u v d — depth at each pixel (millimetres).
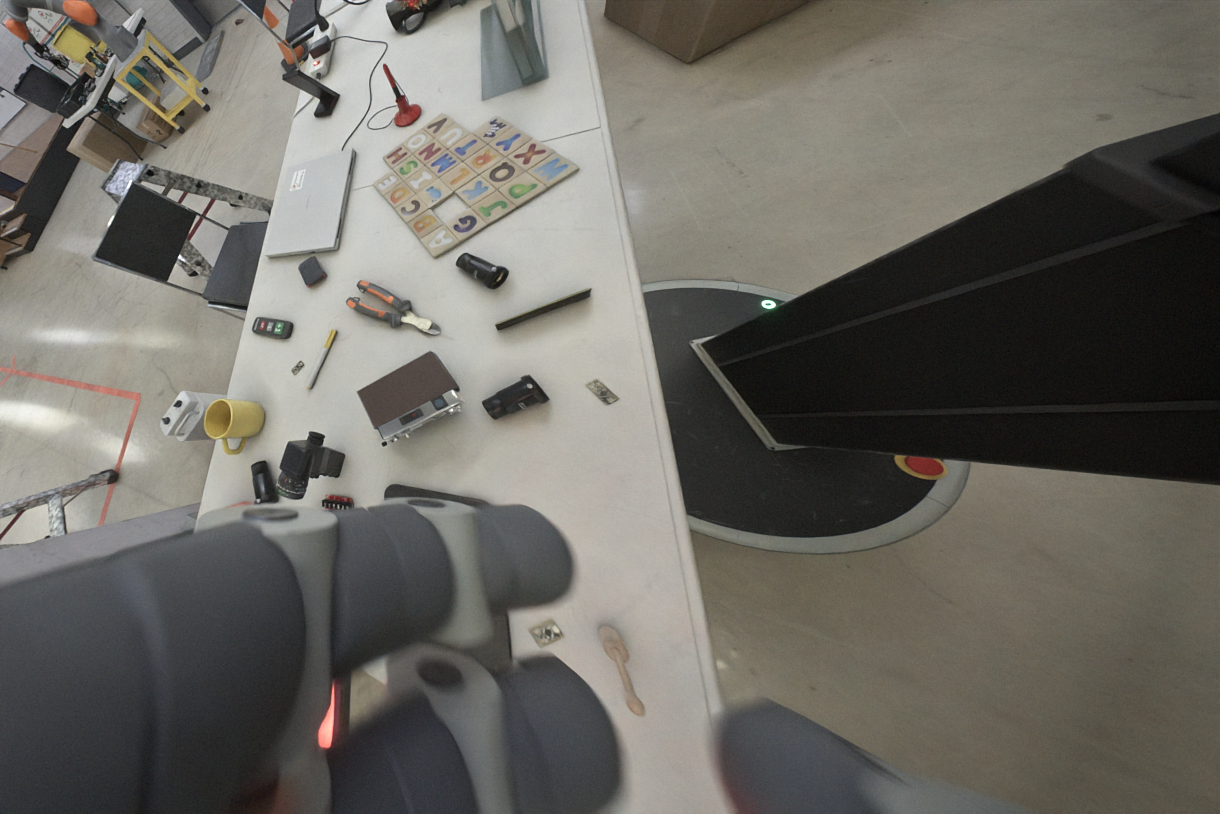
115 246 1248
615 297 452
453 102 731
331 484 559
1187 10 714
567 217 521
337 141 894
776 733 52
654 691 321
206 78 3716
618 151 1202
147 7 3928
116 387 2346
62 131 5219
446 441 494
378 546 55
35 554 765
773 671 681
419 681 61
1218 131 177
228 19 4083
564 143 568
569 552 73
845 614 664
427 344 562
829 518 568
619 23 1372
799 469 602
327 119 955
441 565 59
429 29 867
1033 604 579
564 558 71
